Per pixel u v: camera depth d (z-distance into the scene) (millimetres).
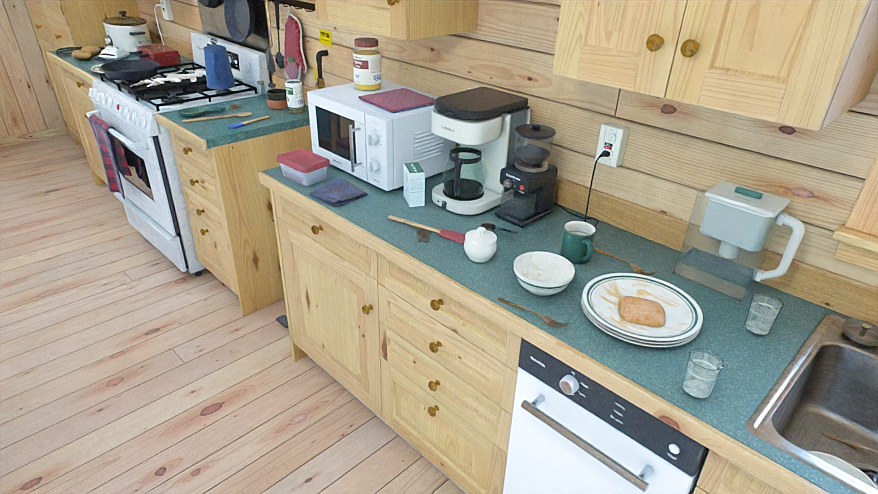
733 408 1108
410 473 2031
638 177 1666
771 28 1032
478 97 1747
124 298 2900
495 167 1822
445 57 2049
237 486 1970
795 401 1278
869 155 1261
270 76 2974
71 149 4640
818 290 1407
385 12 1727
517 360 1438
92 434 2152
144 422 2206
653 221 1657
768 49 1046
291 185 1959
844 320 1361
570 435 1289
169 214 2825
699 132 1499
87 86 3359
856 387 1296
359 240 1711
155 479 1989
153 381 2396
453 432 1783
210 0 3059
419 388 1832
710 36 1106
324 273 2037
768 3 1023
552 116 1807
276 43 2824
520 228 1730
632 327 1277
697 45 1103
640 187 1672
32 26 4499
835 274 1376
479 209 1786
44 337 2625
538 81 1800
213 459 2064
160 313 2798
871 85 1219
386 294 1782
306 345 2370
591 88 1677
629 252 1620
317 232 1914
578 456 1379
